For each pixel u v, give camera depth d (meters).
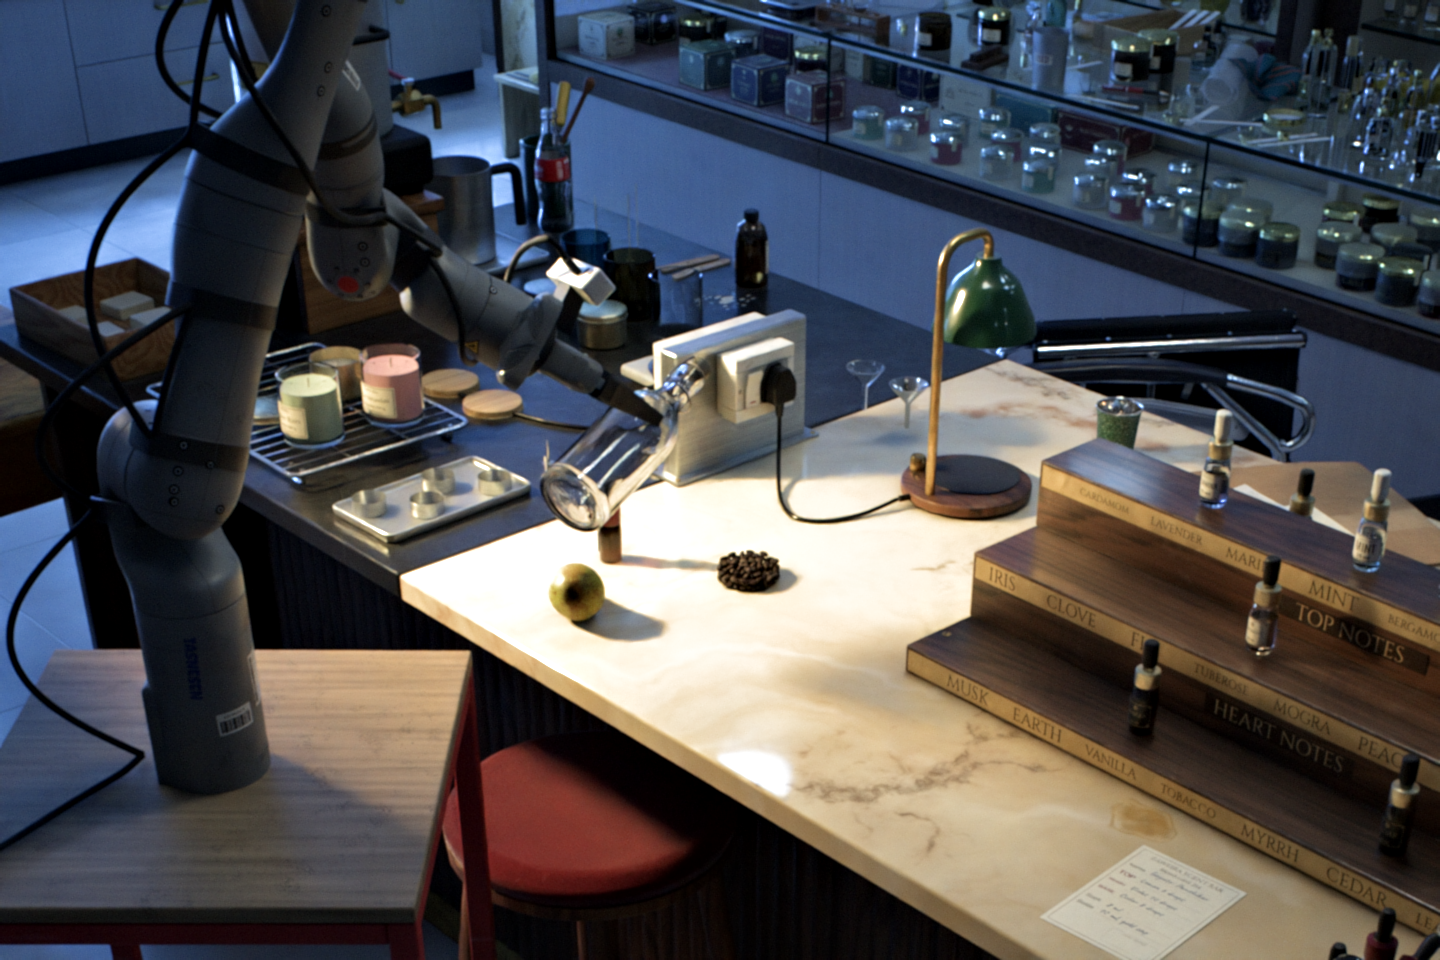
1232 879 1.769
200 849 1.758
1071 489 2.043
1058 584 1.993
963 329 2.247
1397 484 3.804
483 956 2.233
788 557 2.255
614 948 2.296
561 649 2.077
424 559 2.235
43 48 6.130
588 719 2.694
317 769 1.865
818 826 1.831
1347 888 1.745
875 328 2.828
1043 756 1.927
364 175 1.749
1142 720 1.890
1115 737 1.899
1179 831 1.828
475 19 7.083
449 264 1.870
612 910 2.245
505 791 2.355
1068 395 2.646
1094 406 2.617
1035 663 2.010
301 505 2.339
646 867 2.244
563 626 2.117
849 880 2.412
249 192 1.586
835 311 2.879
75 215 6.057
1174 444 2.524
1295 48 4.921
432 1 6.942
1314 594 1.878
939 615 2.151
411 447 2.475
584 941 2.642
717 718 1.973
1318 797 1.822
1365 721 1.792
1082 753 1.914
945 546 2.284
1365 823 1.789
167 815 1.800
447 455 2.458
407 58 6.968
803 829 1.848
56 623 4.031
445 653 2.043
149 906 1.690
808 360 2.728
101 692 1.969
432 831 1.794
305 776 1.855
